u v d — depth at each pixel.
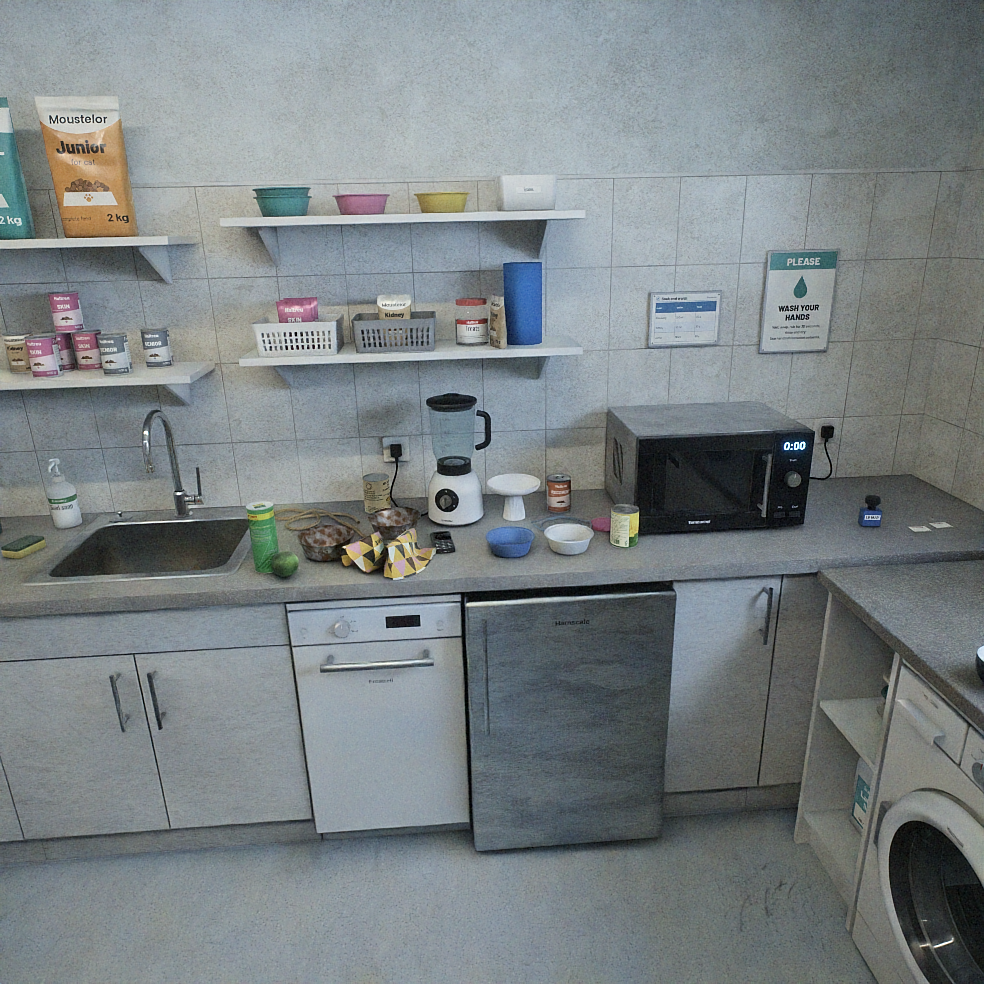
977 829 1.376
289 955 1.897
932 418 2.448
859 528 2.113
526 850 2.200
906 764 1.619
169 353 2.152
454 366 2.319
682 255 2.259
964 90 2.165
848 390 2.443
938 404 2.415
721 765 2.182
